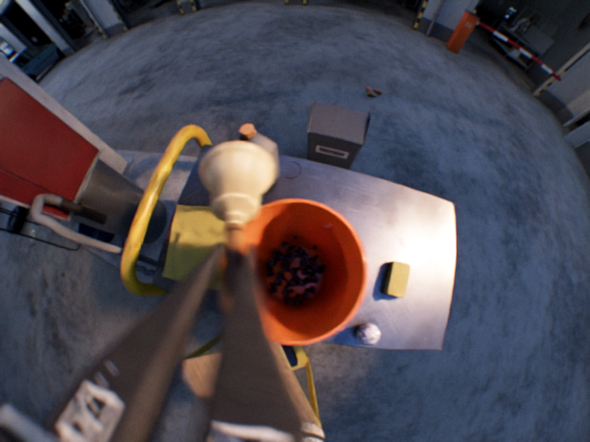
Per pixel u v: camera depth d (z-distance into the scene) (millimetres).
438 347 504
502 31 3983
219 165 168
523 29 2622
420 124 1895
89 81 2603
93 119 2058
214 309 551
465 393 1039
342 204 654
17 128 253
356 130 1107
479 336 1208
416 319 540
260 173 184
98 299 1276
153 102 2033
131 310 1278
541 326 1149
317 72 2126
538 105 2672
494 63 3117
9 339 930
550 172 1872
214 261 125
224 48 2423
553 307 1200
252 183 172
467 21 2046
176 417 1002
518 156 1895
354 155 1272
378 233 626
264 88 2008
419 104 2016
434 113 1984
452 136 1877
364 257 330
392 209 652
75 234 461
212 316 1312
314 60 2232
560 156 2067
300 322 385
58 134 410
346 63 2231
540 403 834
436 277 580
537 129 2244
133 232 692
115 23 3307
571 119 2269
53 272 1308
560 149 2151
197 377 511
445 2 2148
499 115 2177
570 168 1991
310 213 392
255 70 2145
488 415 915
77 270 1343
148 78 2275
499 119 2135
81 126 905
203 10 3495
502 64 3241
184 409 1039
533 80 3288
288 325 366
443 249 609
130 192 961
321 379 1179
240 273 110
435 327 527
